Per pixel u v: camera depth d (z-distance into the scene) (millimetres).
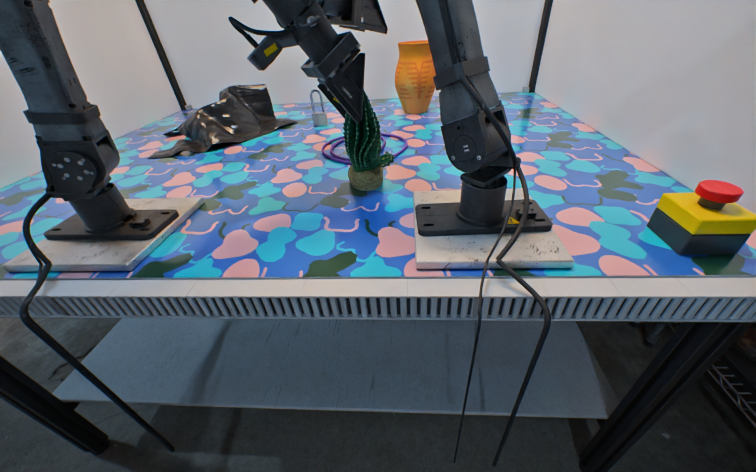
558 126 828
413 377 769
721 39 467
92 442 852
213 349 871
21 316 377
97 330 1253
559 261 380
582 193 534
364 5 597
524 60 1120
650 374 550
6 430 951
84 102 422
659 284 360
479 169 429
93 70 921
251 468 831
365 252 437
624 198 513
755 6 421
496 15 1048
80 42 886
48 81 376
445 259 394
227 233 498
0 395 686
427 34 370
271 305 399
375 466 818
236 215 544
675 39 548
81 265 432
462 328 879
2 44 348
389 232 473
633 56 650
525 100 1073
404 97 980
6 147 719
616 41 702
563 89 944
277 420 928
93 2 925
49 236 486
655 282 363
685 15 527
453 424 890
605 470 738
